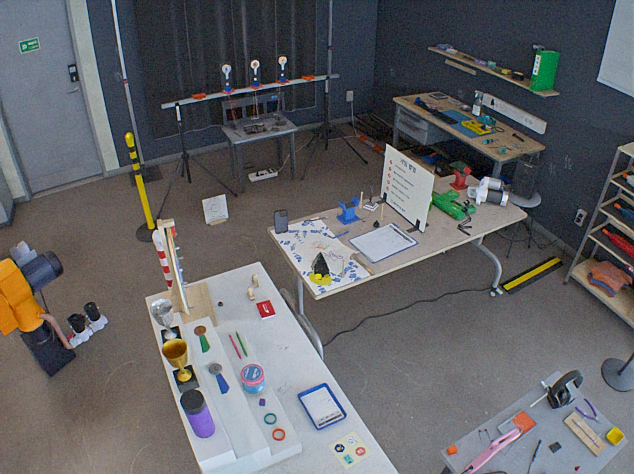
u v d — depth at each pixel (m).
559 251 3.380
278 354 1.714
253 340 1.769
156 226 3.553
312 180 4.242
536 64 2.835
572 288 3.017
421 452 2.054
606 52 2.477
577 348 2.553
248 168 4.432
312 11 4.145
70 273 3.105
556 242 3.437
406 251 2.246
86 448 1.975
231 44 3.980
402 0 4.271
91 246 3.381
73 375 2.356
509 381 2.388
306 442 1.404
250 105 3.854
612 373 2.345
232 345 1.653
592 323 2.721
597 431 1.339
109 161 4.238
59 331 2.242
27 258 2.120
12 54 3.232
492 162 3.898
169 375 1.356
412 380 2.426
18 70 3.341
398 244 2.283
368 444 1.397
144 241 3.437
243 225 3.636
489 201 2.607
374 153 4.732
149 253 3.324
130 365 2.458
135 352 2.541
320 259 1.994
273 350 1.730
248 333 1.799
